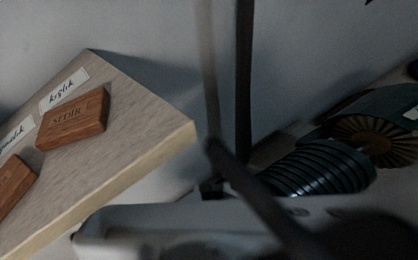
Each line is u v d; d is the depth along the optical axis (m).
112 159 0.140
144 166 0.135
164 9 0.264
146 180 0.506
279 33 0.351
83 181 0.144
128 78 0.178
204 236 0.100
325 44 0.406
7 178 0.178
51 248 0.567
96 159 0.148
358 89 0.564
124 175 0.134
